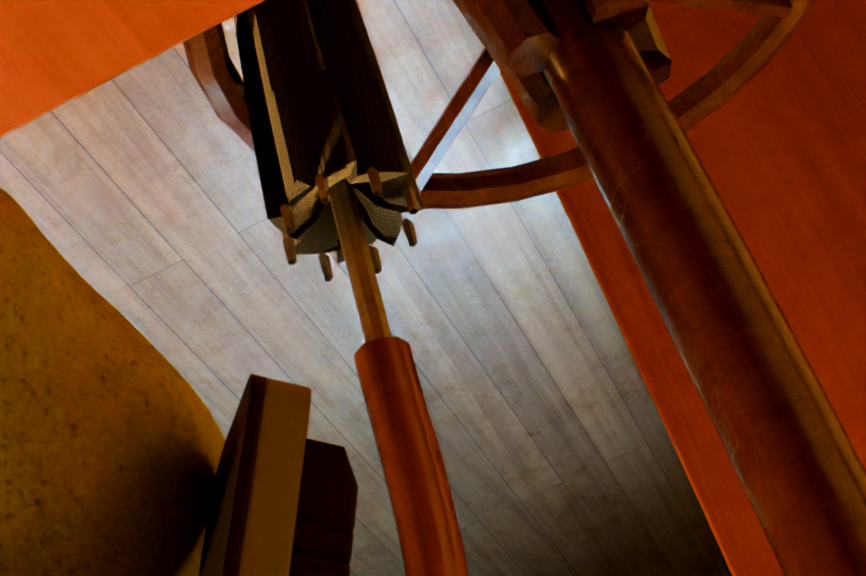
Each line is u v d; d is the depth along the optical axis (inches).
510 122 65.37
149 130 60.03
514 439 83.84
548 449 85.58
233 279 67.90
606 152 27.19
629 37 28.92
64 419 6.95
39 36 11.17
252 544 6.45
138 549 7.03
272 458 6.75
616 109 27.38
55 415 6.93
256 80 31.28
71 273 7.52
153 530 7.11
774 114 44.79
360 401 77.29
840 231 42.12
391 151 29.08
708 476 39.85
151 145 60.65
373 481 83.08
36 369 6.97
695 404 41.02
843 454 23.05
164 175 62.06
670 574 101.75
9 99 11.53
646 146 26.76
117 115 58.99
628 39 28.74
